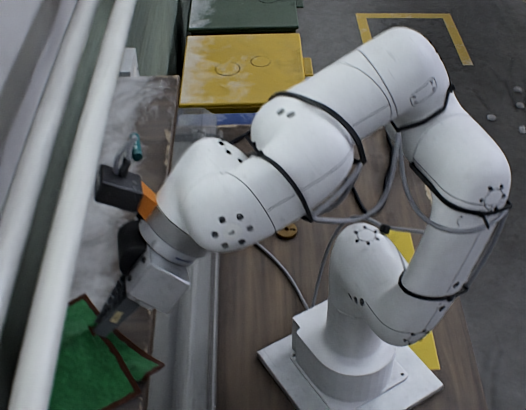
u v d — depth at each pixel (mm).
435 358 1093
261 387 1062
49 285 521
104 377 771
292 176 647
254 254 1256
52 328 497
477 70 3303
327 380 1002
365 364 983
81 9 824
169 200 702
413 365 1069
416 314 777
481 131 714
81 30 794
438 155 708
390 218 1316
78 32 788
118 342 791
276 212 660
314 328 1030
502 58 3382
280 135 657
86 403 755
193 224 658
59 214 576
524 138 2932
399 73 682
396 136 729
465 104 3105
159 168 1039
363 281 839
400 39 687
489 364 2137
